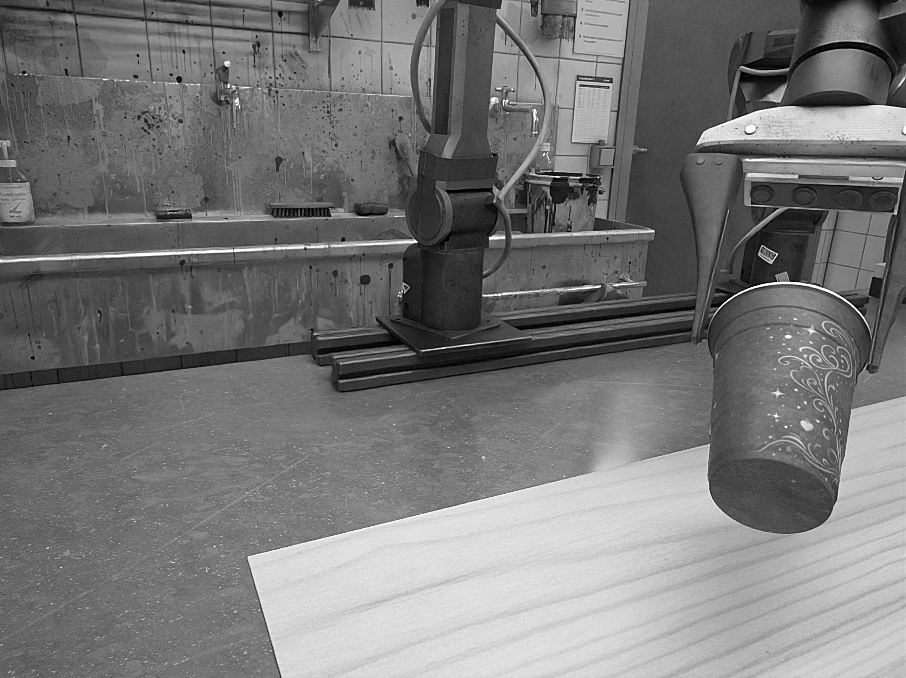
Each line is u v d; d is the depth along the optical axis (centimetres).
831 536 40.7
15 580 34.7
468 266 65.3
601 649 31.1
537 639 31.6
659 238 363.3
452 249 64.5
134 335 127.8
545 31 194.0
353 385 61.0
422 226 64.2
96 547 37.6
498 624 32.5
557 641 31.5
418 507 42.7
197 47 162.1
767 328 31.8
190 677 29.0
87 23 150.9
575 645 31.3
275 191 178.1
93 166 157.7
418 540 38.9
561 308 81.4
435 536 39.3
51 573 35.3
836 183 39.6
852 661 30.9
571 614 33.3
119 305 125.1
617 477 46.9
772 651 31.3
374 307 148.7
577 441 52.7
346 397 59.8
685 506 43.5
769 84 99.5
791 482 26.8
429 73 190.0
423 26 52.2
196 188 169.2
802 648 31.6
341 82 179.7
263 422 54.2
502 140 203.9
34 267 114.9
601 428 55.2
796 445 26.7
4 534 38.5
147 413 55.1
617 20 211.6
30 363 121.2
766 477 27.2
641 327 75.3
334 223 177.5
